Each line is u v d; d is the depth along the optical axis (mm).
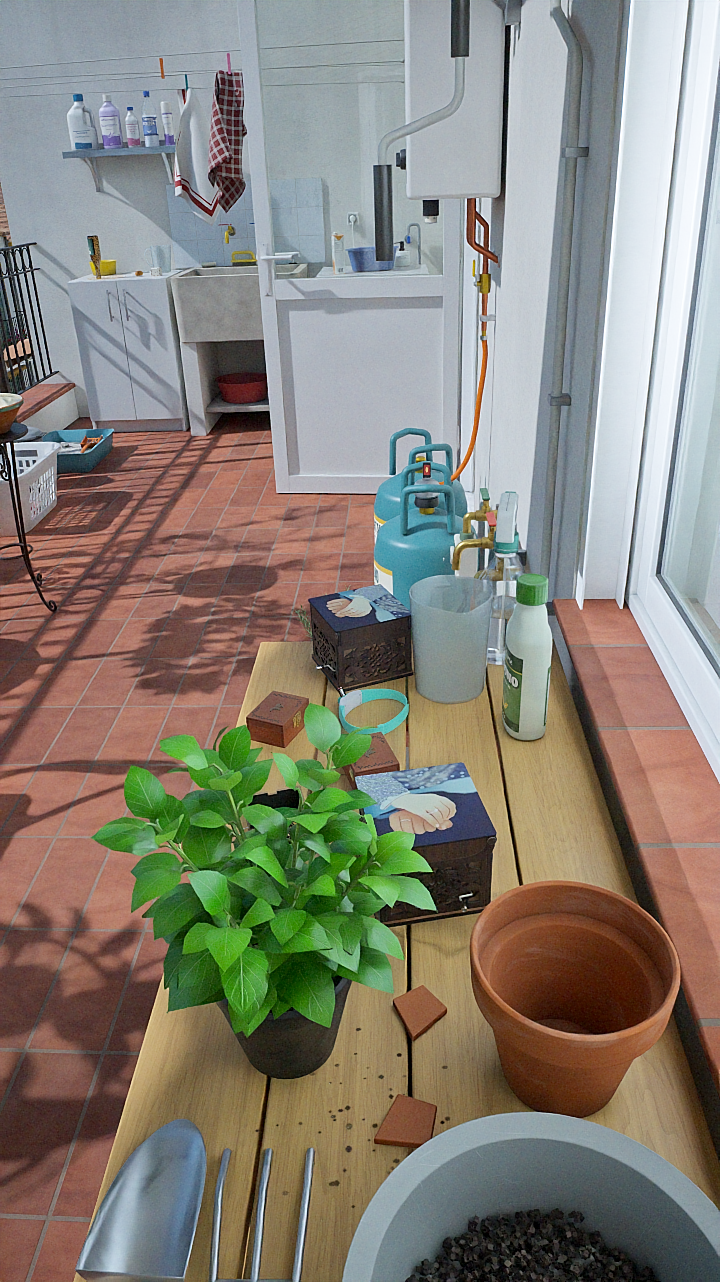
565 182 1170
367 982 611
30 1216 1256
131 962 1675
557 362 1281
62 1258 1204
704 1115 656
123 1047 1508
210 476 4397
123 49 4661
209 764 659
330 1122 664
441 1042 722
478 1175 566
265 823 630
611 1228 563
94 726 2412
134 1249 585
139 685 2600
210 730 2374
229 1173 631
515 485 1976
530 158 1660
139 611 3047
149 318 4891
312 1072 702
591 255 1140
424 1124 652
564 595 1379
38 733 2391
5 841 1998
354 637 1190
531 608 1032
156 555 3496
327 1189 618
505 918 693
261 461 4594
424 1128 649
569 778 1029
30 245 5064
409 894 594
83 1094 1430
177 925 599
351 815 682
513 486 2013
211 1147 649
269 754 1095
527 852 921
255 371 5459
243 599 3102
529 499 1755
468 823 819
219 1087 693
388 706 1183
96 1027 1546
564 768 1047
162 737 2353
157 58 4676
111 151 4708
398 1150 642
